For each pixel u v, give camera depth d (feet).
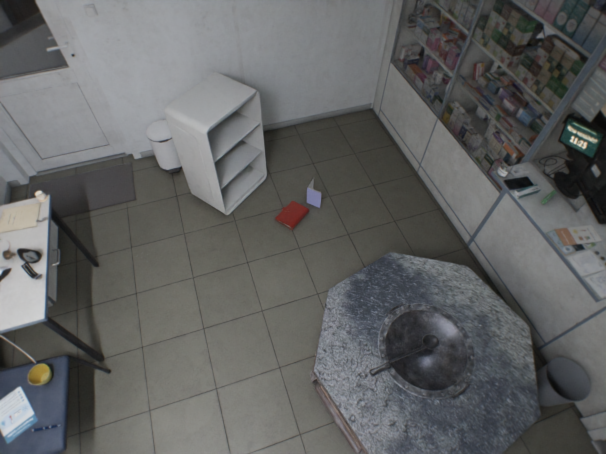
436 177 10.001
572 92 5.799
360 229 9.706
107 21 7.972
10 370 6.126
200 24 8.655
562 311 7.117
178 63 9.213
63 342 7.957
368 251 9.337
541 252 7.249
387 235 9.612
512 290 8.315
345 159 11.113
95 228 9.625
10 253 6.161
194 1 8.226
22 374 6.091
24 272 6.154
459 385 6.045
